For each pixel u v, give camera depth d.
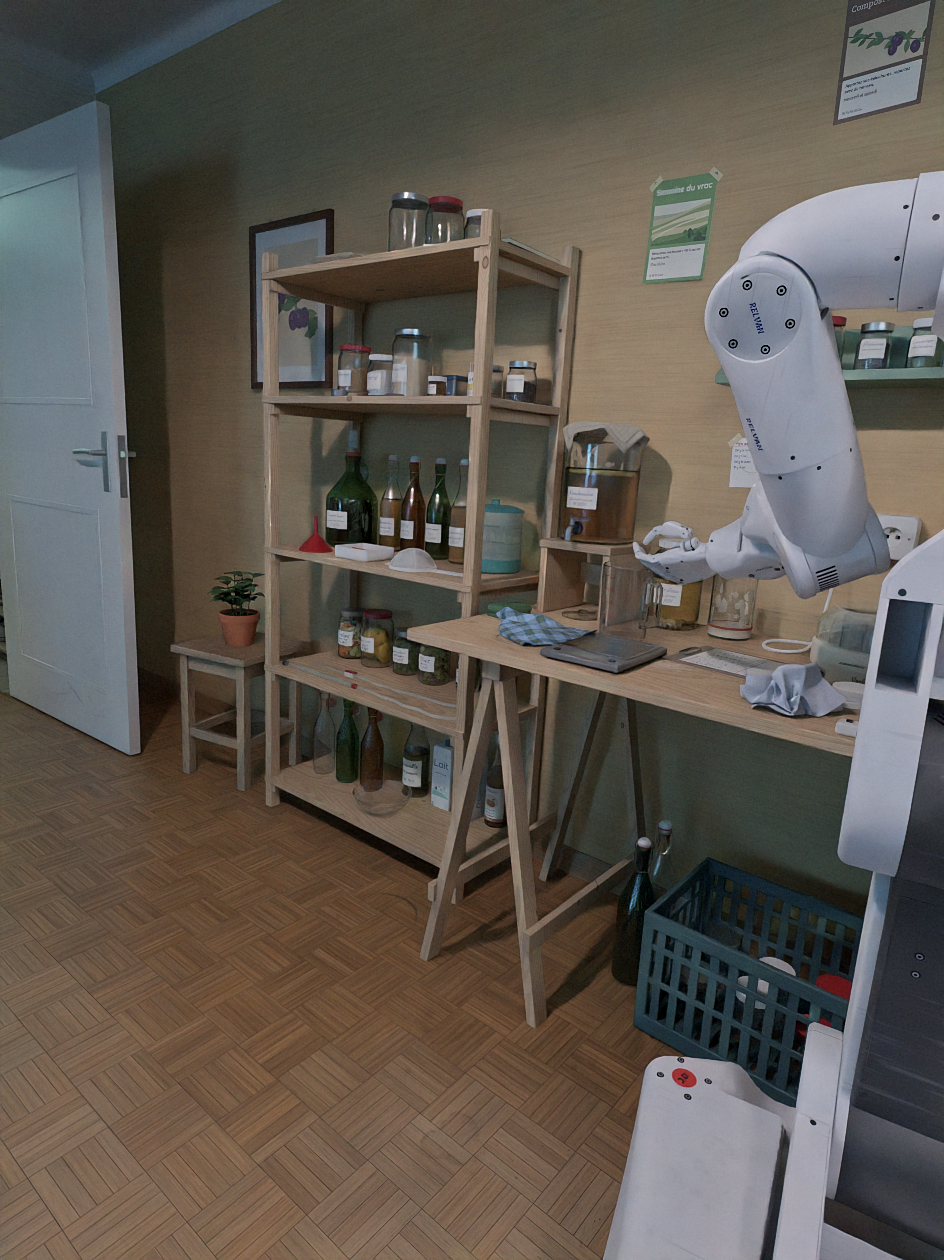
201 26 2.666
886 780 0.609
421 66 2.110
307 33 2.364
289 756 2.747
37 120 3.021
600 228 1.838
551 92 1.874
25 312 2.739
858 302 0.664
